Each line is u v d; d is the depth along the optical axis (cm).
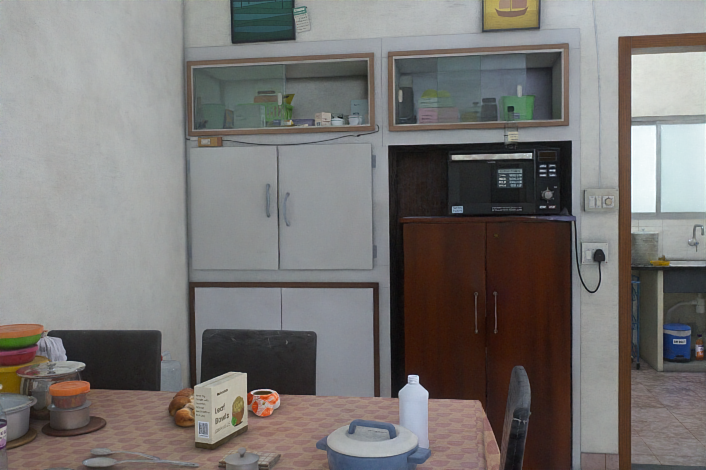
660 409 452.0
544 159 324.3
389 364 359.4
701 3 331.2
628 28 336.6
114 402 209.4
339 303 360.5
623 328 341.3
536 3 340.0
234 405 174.9
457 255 333.5
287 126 364.9
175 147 358.9
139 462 158.8
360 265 358.1
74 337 233.1
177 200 360.9
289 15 360.3
